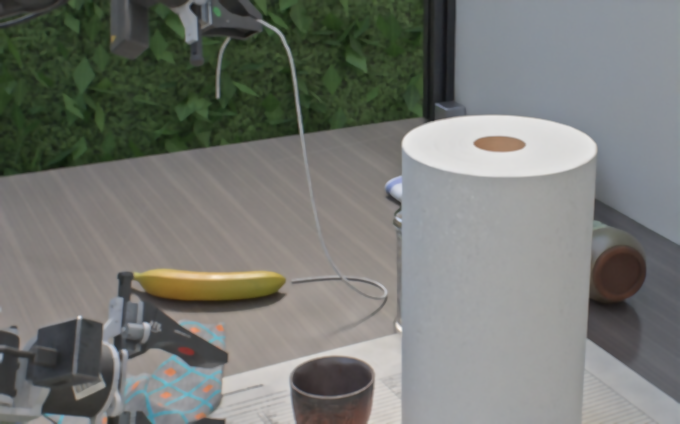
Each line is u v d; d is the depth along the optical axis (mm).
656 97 1518
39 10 1135
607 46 1594
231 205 1613
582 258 1009
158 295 1336
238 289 1330
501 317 981
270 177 1720
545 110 1752
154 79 2878
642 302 1364
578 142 1028
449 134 1039
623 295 1331
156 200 1624
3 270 1404
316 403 1019
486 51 1877
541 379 1011
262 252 1469
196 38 1195
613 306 1352
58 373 822
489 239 958
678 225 1518
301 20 2991
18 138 2756
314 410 1022
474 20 1896
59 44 2721
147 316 951
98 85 2793
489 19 1854
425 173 967
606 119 1621
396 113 3253
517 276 971
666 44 1485
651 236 1549
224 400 1140
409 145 1008
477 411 1011
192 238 1505
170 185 1680
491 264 965
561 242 979
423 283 1000
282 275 1407
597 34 1610
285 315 1310
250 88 3012
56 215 1566
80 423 1094
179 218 1566
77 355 820
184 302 1335
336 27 3071
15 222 1541
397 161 1800
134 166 1750
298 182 1704
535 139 1033
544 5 1713
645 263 1332
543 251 971
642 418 1128
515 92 1818
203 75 2938
